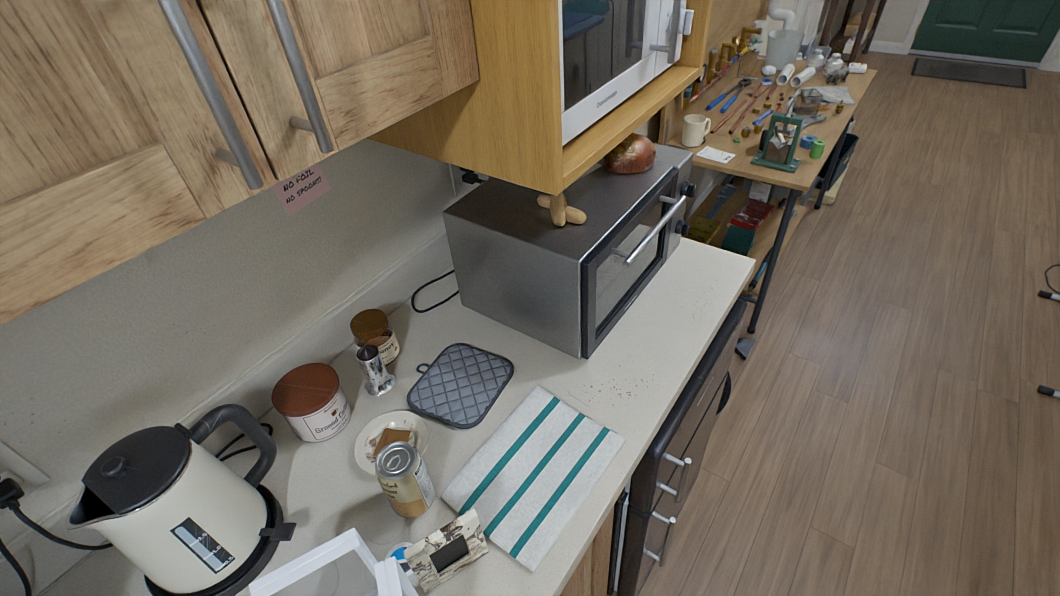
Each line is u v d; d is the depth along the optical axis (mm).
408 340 1053
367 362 897
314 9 462
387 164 991
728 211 2566
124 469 605
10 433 647
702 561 1552
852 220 2784
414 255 1117
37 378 650
